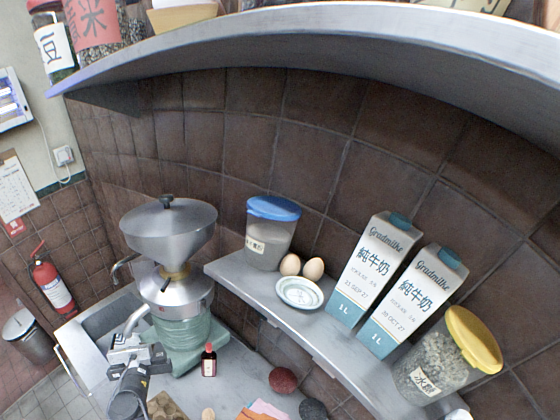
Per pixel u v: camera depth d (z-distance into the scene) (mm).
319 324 388
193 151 415
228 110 277
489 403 292
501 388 258
